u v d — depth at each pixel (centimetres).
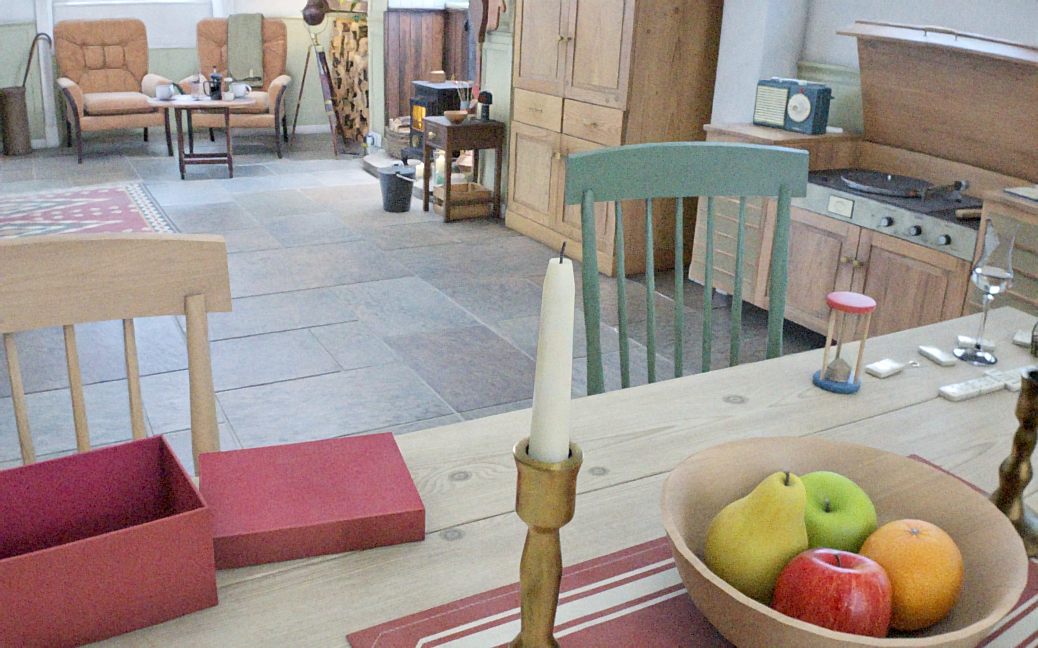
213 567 61.4
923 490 64.8
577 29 385.5
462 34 595.3
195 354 93.5
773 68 336.7
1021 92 247.0
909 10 293.6
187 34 708.8
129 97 606.3
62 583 55.7
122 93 628.0
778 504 56.5
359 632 59.9
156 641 58.7
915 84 284.8
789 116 316.8
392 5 594.3
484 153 496.2
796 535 57.2
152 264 91.5
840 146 312.4
